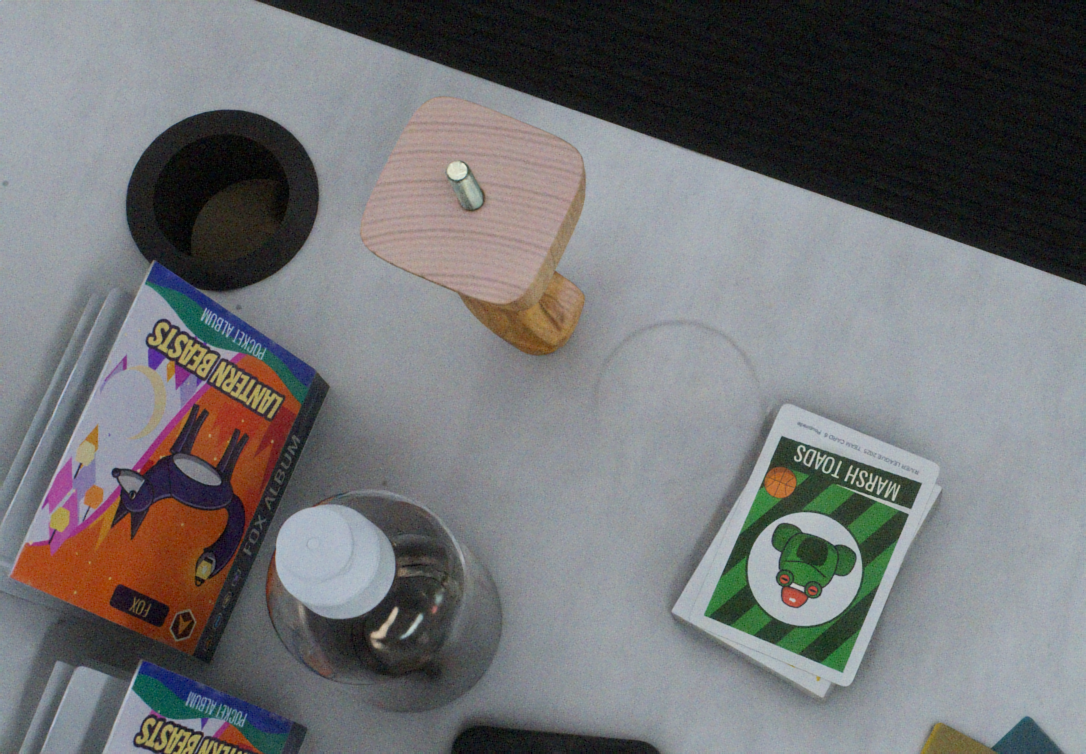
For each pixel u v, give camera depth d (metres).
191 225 0.789
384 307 0.746
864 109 1.737
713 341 0.747
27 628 0.715
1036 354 0.751
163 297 0.648
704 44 1.745
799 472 0.722
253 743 0.671
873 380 0.746
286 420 0.709
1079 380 0.749
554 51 1.736
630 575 0.727
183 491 0.673
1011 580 0.731
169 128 0.756
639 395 0.742
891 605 0.728
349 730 0.711
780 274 0.754
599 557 0.728
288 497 0.729
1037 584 0.731
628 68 1.737
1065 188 1.727
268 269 0.745
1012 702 0.722
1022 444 0.743
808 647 0.708
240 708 0.661
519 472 0.734
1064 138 1.737
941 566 0.732
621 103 1.728
